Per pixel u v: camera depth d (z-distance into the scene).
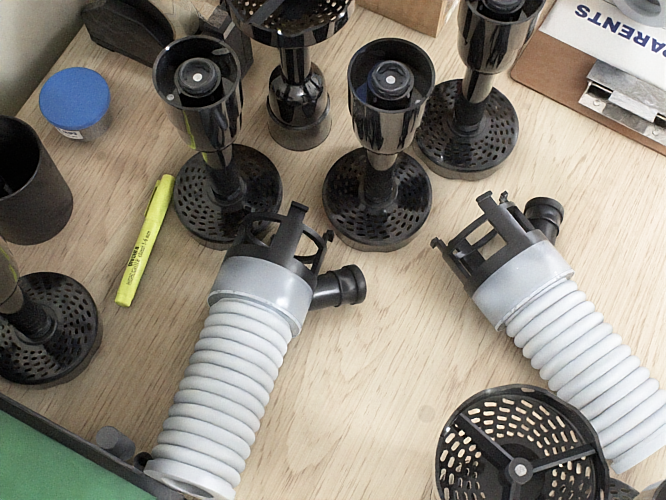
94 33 0.825
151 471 0.616
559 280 0.683
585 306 0.671
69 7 0.855
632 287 0.749
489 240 0.759
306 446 0.701
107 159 0.798
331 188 0.762
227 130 0.622
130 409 0.712
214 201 0.752
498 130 0.781
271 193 0.760
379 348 0.730
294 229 0.688
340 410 0.711
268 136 0.806
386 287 0.750
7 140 0.736
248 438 0.637
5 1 0.762
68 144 0.804
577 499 0.663
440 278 0.753
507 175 0.790
